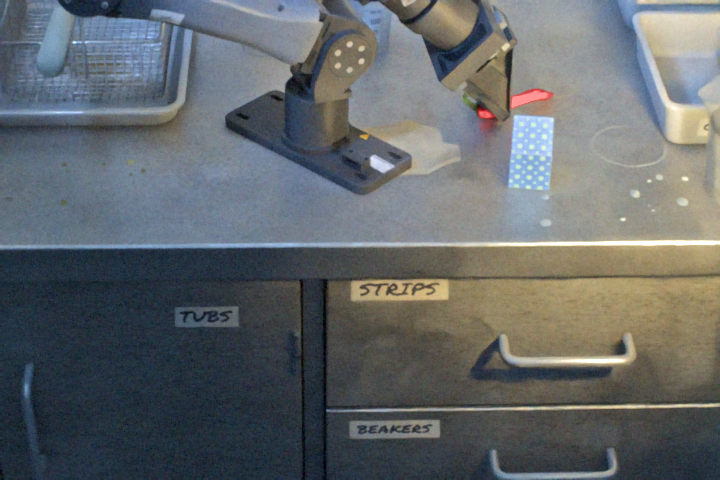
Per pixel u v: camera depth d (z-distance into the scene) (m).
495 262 1.470
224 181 1.531
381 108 1.642
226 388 1.581
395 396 1.595
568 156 1.575
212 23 1.431
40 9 1.799
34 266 1.455
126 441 1.618
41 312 1.518
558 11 1.817
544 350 1.566
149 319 1.527
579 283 1.519
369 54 1.501
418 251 1.460
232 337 1.544
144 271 1.463
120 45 1.727
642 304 1.537
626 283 1.521
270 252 1.455
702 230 1.479
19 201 1.500
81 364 1.557
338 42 1.480
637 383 1.596
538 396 1.601
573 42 1.759
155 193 1.514
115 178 1.533
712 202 1.515
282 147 1.561
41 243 1.448
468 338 1.554
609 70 1.711
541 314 1.540
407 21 1.527
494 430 1.626
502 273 1.478
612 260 1.473
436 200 1.511
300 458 1.640
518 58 1.729
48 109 1.585
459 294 1.522
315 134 1.541
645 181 1.542
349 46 1.487
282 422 1.610
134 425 1.606
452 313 1.535
